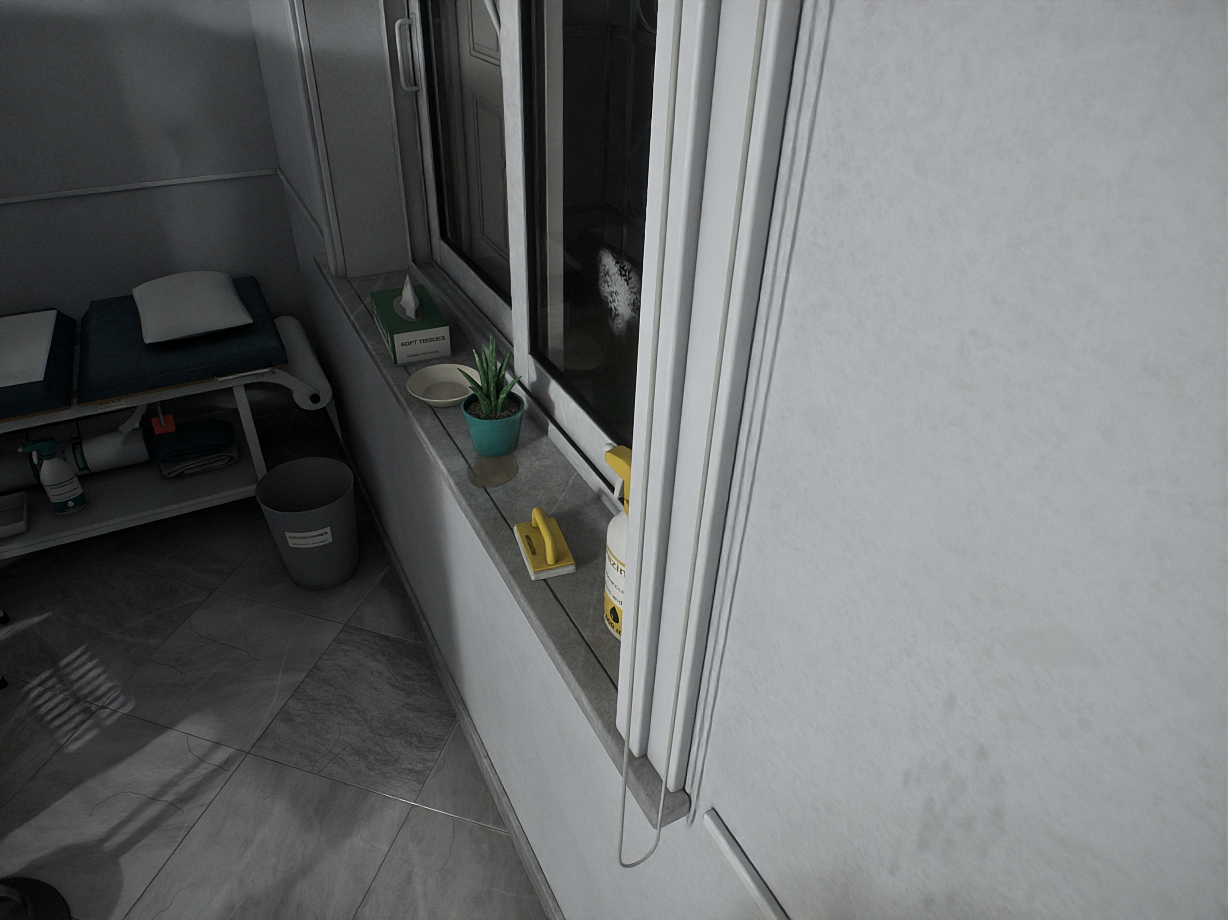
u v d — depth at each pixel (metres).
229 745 1.944
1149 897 0.356
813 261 0.452
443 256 1.860
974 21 0.326
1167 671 0.323
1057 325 0.329
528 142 1.183
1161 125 0.274
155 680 2.099
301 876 1.686
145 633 2.233
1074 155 0.304
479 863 1.724
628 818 1.019
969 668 0.422
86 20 2.154
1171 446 0.299
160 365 2.146
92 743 1.932
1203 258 0.273
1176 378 0.291
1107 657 0.346
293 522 2.209
